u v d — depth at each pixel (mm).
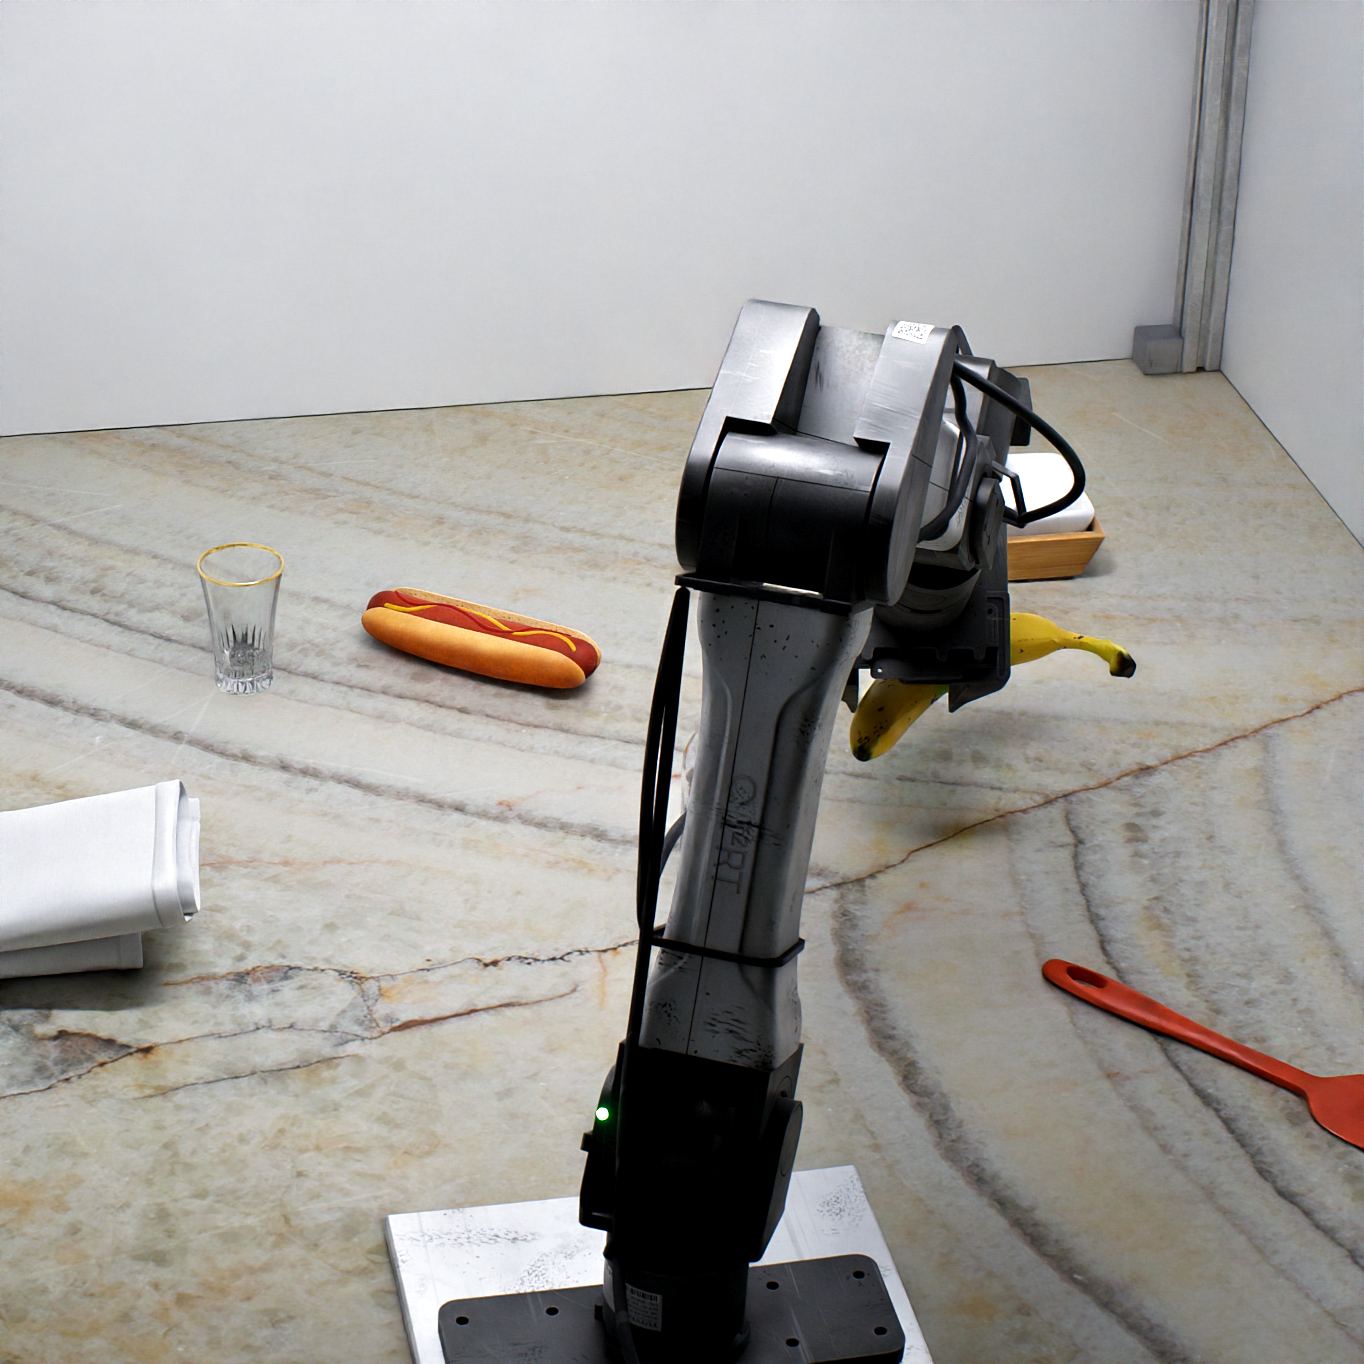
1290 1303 1439
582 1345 1413
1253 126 2236
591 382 2314
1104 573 2072
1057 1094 1595
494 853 1811
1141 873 1768
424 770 1889
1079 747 1888
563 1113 1601
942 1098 1598
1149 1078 1602
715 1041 1362
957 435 1546
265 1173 1565
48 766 1901
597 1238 1495
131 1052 1654
